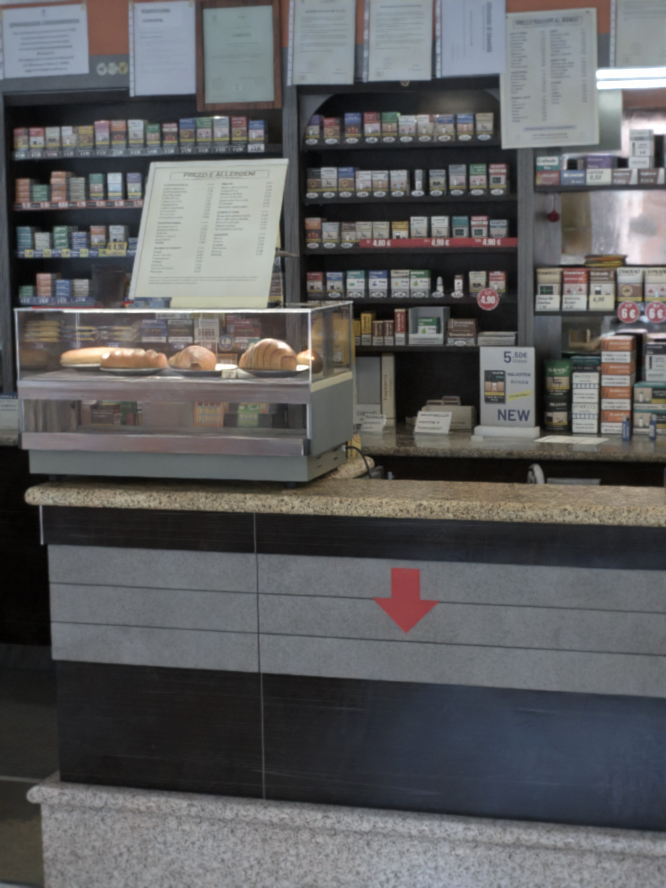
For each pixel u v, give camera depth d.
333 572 3.740
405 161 6.111
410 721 3.749
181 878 3.915
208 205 3.882
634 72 5.606
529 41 5.643
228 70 5.945
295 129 5.911
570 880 3.658
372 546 3.697
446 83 5.771
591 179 5.668
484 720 3.701
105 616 3.906
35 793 3.968
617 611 3.577
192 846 3.897
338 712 3.793
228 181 3.884
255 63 5.915
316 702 3.804
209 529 3.798
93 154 6.183
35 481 5.936
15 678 5.982
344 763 3.804
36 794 3.967
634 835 3.609
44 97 6.181
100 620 3.911
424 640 3.702
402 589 3.700
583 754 3.650
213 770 3.895
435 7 5.725
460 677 3.690
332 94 5.896
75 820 3.972
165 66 6.011
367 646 3.740
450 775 3.738
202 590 3.836
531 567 3.616
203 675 3.872
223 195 3.878
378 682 3.758
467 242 5.844
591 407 5.791
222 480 3.957
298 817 3.791
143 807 3.893
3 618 6.038
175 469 3.876
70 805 3.952
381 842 3.767
